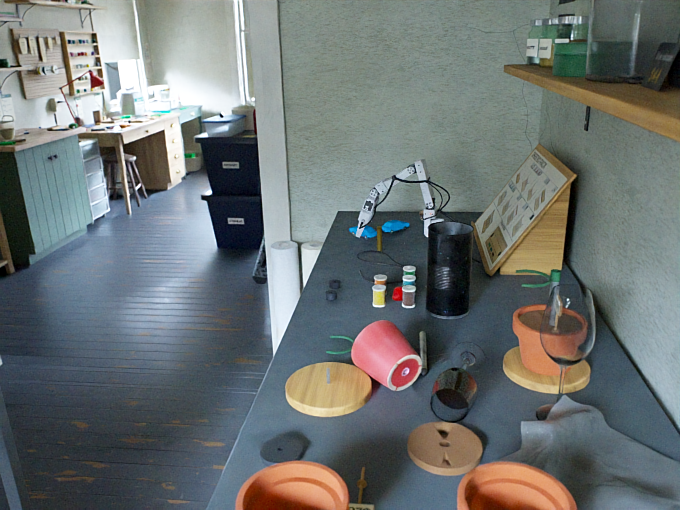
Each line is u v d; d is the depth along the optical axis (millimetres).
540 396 1050
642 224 1161
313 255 2232
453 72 2095
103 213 5298
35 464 2225
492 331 1284
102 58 6006
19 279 4001
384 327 1090
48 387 2725
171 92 7279
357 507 804
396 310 1395
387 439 948
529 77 1279
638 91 825
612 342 1225
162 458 2238
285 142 2235
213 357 2945
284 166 2264
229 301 3575
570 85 948
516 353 1161
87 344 3107
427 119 2161
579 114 1614
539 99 2094
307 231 2363
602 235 1403
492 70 2079
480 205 2248
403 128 2182
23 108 4830
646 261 1138
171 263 4216
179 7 6925
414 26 2058
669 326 1033
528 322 1099
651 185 1120
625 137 1262
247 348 3022
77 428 2427
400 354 1043
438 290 1331
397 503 818
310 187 2299
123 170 5301
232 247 4478
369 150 2224
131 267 4161
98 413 2523
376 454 915
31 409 2563
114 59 6269
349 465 893
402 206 2284
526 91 2090
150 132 5781
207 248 4503
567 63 1120
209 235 4804
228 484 861
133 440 2344
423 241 1859
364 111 2177
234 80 7124
